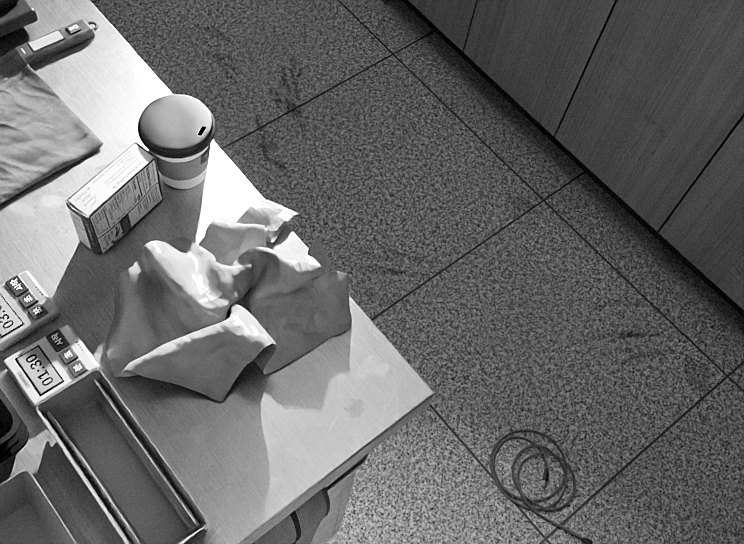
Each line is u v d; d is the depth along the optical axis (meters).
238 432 0.964
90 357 0.973
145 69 1.204
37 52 1.178
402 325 2.060
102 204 0.989
